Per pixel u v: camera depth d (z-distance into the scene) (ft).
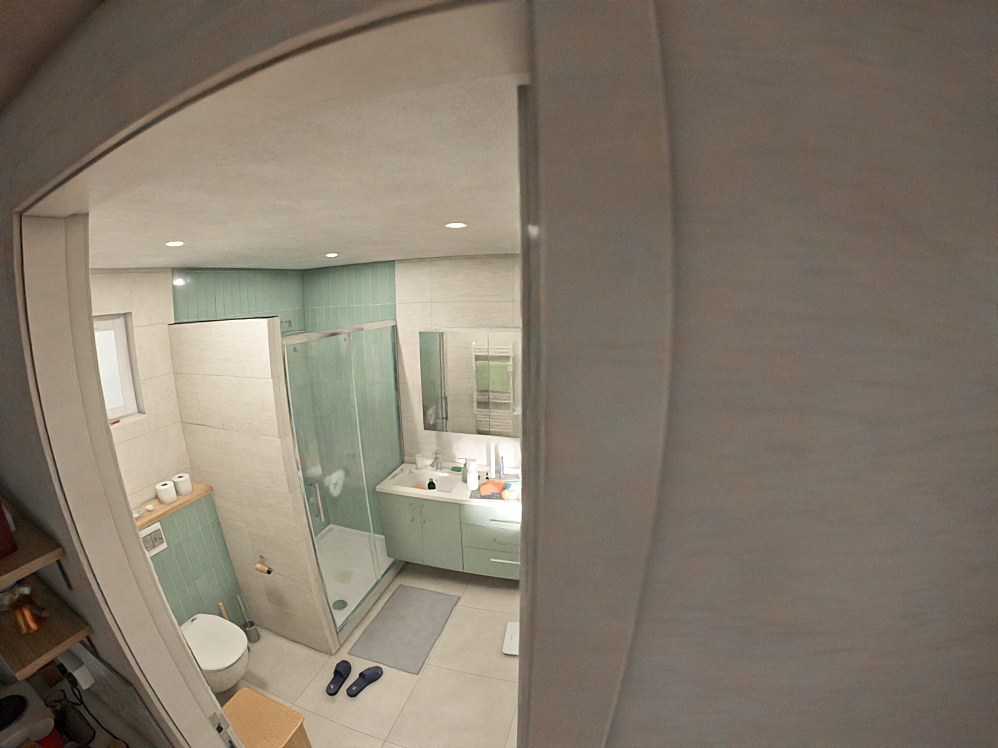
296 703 5.715
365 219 4.373
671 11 0.584
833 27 0.503
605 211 0.662
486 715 5.887
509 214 4.482
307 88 0.952
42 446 1.502
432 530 9.114
